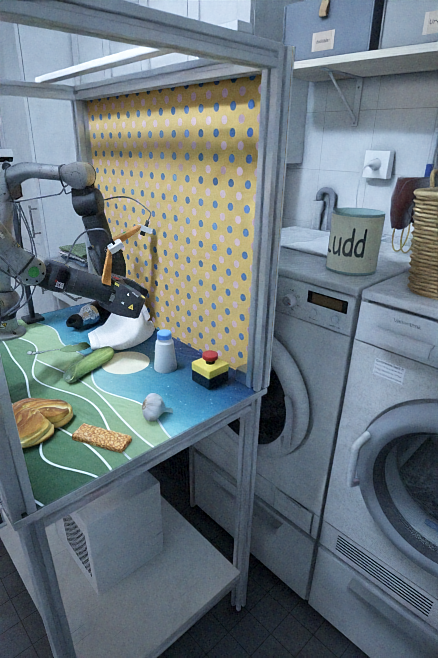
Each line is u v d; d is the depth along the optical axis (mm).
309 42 1201
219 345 1140
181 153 1042
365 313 935
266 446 1253
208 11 1336
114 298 1061
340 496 1150
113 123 1229
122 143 1222
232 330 1082
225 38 640
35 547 717
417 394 899
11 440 603
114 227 1389
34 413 841
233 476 1518
